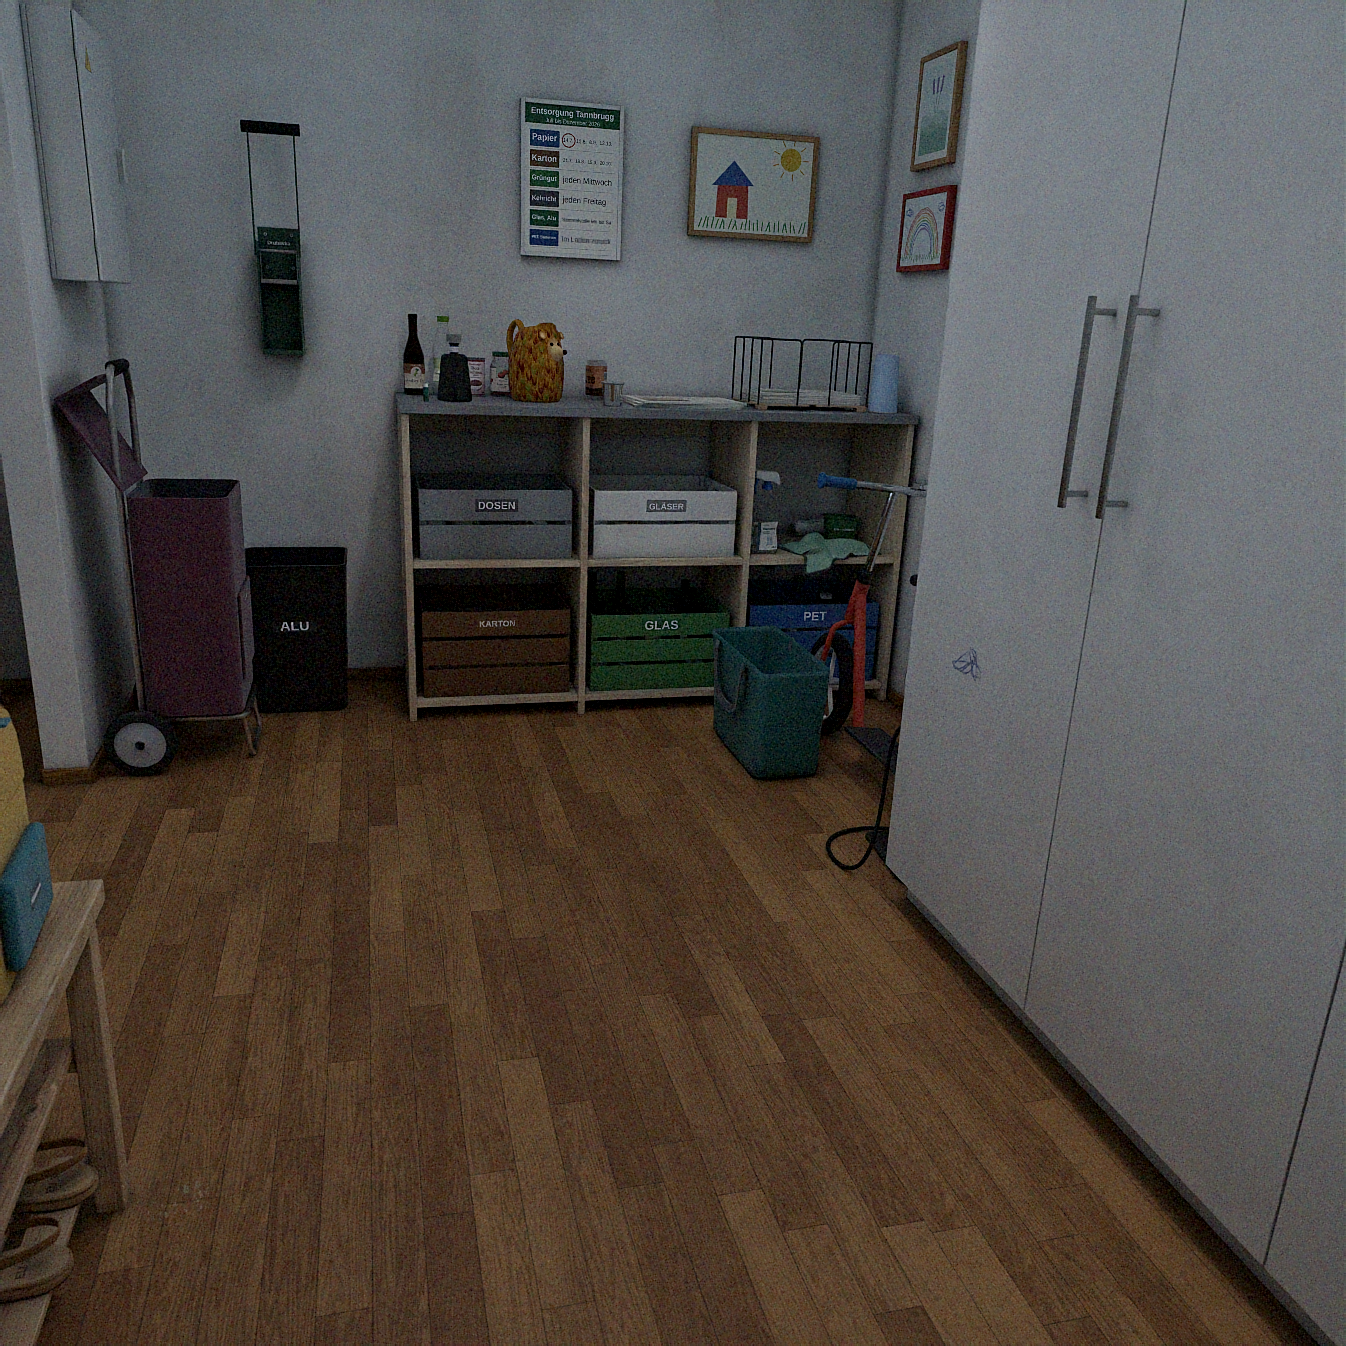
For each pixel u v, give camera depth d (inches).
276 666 128.61
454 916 88.32
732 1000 78.96
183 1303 53.23
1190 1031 58.04
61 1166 54.24
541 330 125.54
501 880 94.25
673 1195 61.12
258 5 118.76
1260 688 52.55
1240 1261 58.39
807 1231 59.09
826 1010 78.29
